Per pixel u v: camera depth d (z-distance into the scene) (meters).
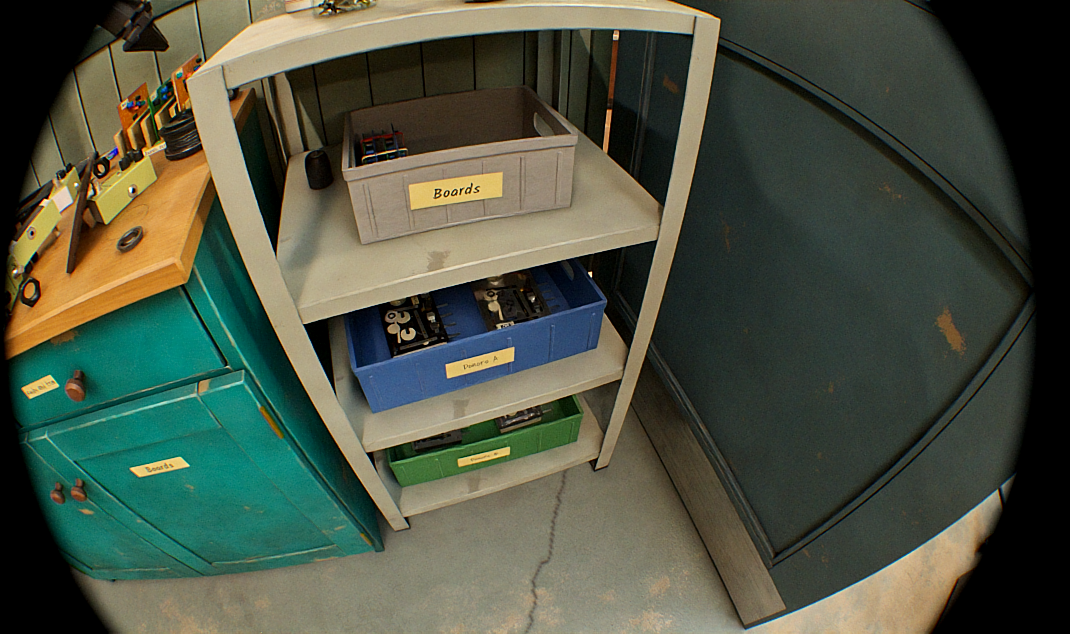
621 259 1.091
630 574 0.904
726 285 0.740
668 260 0.641
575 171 0.680
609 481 1.067
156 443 0.449
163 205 0.364
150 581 0.761
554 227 0.579
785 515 0.660
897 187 0.366
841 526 0.510
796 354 0.601
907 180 0.348
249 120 0.607
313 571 0.880
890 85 0.316
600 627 0.821
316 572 0.880
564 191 0.591
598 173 0.678
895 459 0.422
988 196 0.238
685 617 0.821
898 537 0.395
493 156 0.526
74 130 0.491
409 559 0.925
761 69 0.512
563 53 0.825
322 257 0.540
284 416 0.542
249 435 0.495
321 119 0.755
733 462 0.806
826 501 0.558
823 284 0.523
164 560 0.655
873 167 0.392
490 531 0.981
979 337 0.287
